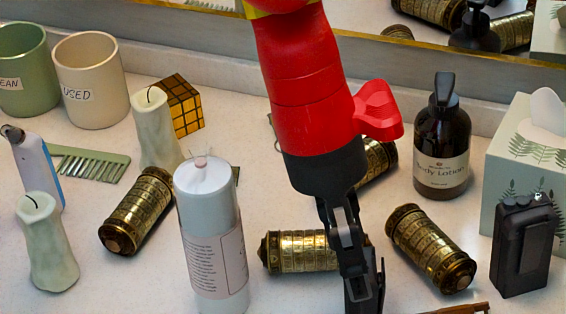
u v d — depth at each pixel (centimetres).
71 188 126.7
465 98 127.1
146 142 122.9
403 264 113.9
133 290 113.5
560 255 112.9
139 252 117.8
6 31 137.3
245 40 134.4
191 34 137.1
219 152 130.0
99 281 114.8
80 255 118.0
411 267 113.5
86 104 131.9
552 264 112.5
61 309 112.1
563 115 107.3
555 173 105.8
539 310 107.9
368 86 93.9
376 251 115.6
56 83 138.4
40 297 113.6
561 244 111.8
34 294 114.0
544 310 107.9
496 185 110.5
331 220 92.2
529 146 108.6
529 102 114.0
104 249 118.5
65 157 130.4
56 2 142.0
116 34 142.0
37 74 134.1
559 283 110.5
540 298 109.1
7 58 130.9
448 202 120.7
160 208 119.5
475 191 121.8
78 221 122.2
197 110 131.5
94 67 128.4
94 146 132.4
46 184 118.6
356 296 96.2
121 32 141.4
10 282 115.6
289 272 112.5
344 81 89.2
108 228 114.7
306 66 85.3
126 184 126.6
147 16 137.7
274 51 85.3
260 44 86.8
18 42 139.0
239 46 135.5
